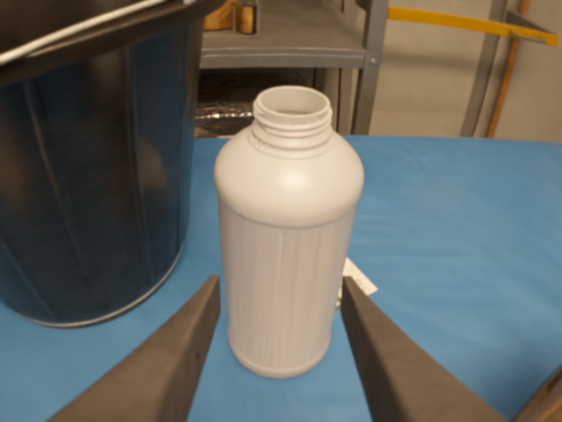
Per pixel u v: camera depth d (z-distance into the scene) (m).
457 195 0.533
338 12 0.893
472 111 1.320
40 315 0.317
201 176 0.542
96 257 0.290
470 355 0.346
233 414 0.303
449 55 1.171
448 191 0.539
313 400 0.315
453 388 0.076
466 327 0.371
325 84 1.210
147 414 0.069
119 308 0.352
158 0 0.207
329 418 0.303
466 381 0.326
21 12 0.368
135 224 0.301
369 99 0.732
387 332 0.105
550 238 0.473
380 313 0.118
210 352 0.346
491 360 0.341
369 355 0.103
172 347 0.096
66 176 0.230
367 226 0.479
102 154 0.240
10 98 0.178
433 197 0.527
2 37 0.365
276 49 0.659
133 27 0.187
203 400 0.310
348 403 0.313
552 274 0.424
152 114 0.258
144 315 0.371
